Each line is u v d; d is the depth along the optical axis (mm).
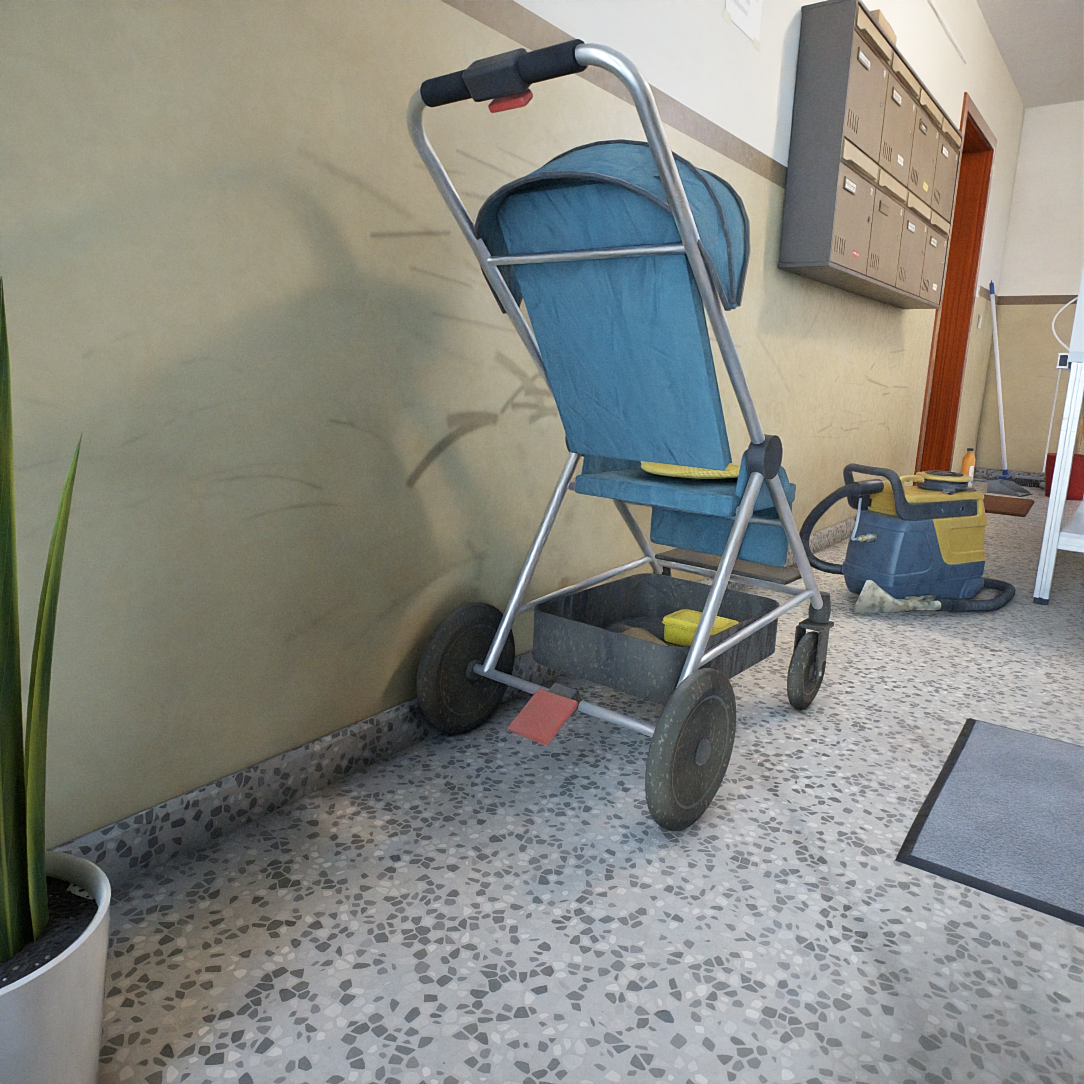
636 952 946
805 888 1077
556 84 1498
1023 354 5576
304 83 1082
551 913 1007
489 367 1466
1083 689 1829
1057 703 1742
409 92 1226
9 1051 622
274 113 1054
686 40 1840
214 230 1012
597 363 1316
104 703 990
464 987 882
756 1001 879
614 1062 794
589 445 1452
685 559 1731
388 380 1278
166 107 944
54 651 934
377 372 1258
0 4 801
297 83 1074
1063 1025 862
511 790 1296
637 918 1005
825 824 1233
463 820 1205
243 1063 777
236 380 1067
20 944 680
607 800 1277
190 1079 757
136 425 971
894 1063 806
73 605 943
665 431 1323
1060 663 1995
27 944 686
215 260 1019
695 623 1567
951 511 2422
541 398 1605
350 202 1170
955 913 1038
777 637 2109
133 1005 840
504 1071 779
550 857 1123
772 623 1538
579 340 1309
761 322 2417
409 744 1430
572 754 1425
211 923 966
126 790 1030
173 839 1083
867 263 2663
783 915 1021
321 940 945
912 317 3831
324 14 1091
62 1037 660
